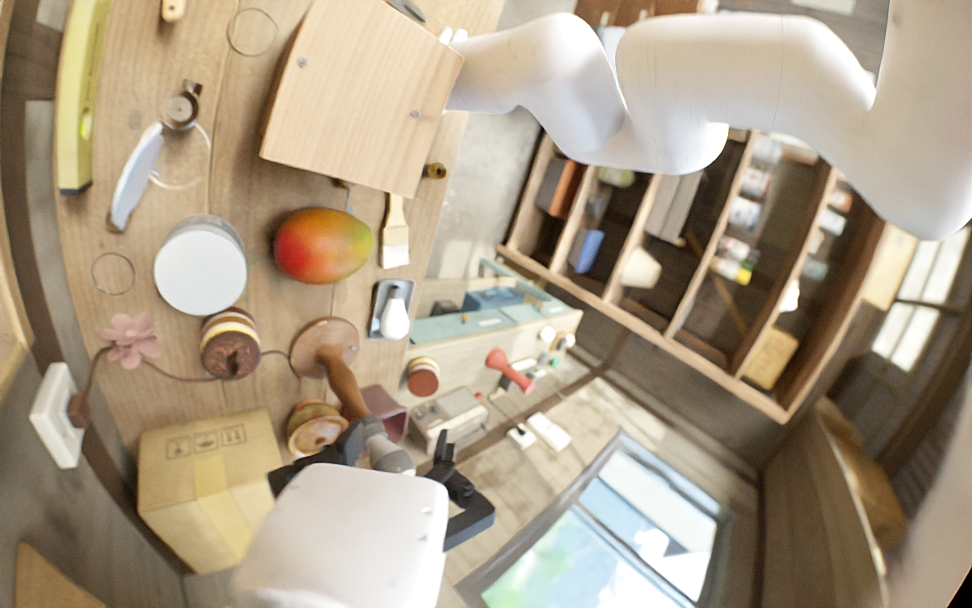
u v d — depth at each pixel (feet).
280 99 0.645
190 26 0.692
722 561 2.330
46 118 0.446
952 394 1.438
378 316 1.942
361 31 0.682
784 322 3.765
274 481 0.532
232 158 1.035
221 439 1.314
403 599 0.298
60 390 0.521
